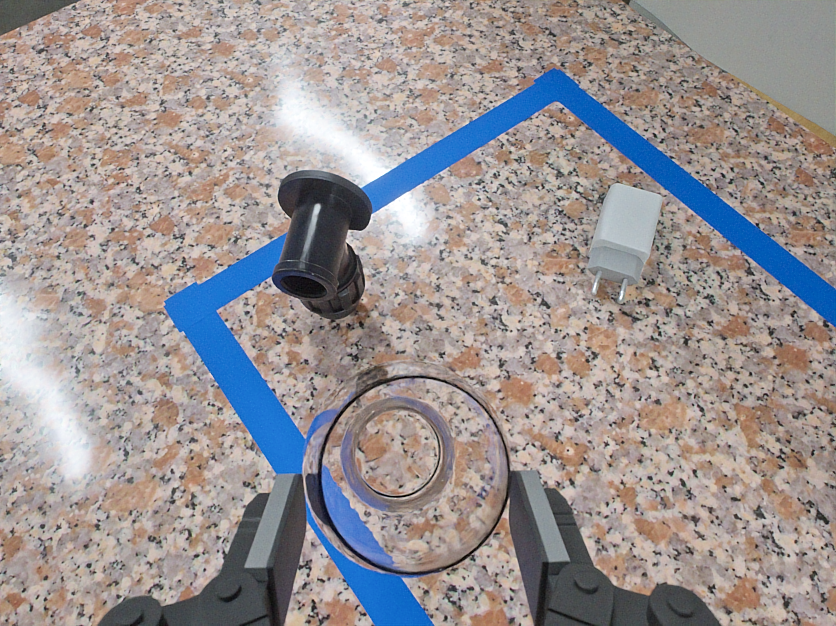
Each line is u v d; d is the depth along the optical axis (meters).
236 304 0.381
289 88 0.468
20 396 0.354
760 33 0.431
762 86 0.456
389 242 0.401
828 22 0.392
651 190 0.418
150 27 0.502
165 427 0.345
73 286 0.388
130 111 0.459
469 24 0.499
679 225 0.404
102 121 0.454
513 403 0.349
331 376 0.358
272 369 0.360
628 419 0.343
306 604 0.302
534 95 0.460
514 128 0.446
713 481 0.327
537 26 0.497
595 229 0.403
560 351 0.363
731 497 0.323
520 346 0.365
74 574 0.310
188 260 0.396
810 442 0.336
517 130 0.445
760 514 0.319
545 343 0.366
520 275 0.388
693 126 0.444
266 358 0.363
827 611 0.297
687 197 0.414
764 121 0.446
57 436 0.343
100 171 0.432
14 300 0.384
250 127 0.450
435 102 0.459
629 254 0.370
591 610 0.111
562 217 0.408
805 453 0.333
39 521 0.322
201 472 0.333
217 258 0.397
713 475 0.328
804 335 0.366
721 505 0.321
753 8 0.423
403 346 0.366
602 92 0.461
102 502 0.326
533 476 0.153
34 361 0.365
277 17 0.506
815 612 0.297
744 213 0.408
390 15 0.505
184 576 0.308
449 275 0.388
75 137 0.447
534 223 0.406
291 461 0.335
